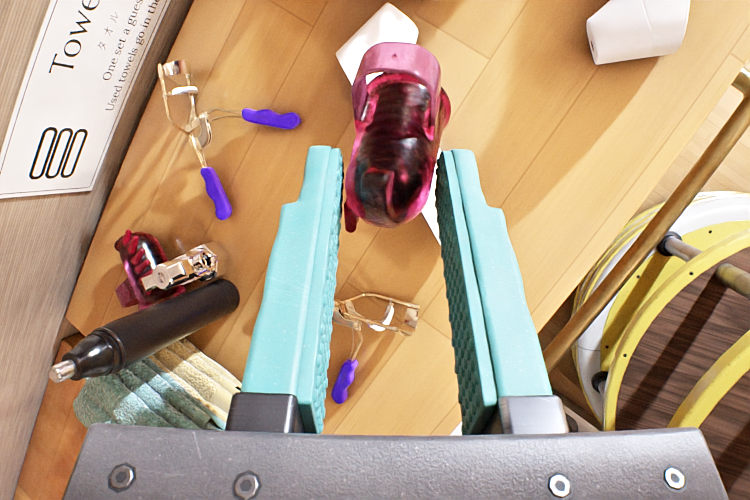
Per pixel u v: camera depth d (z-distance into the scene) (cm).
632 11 20.9
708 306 58.1
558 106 25.7
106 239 36.7
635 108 24.5
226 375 34.6
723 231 76.8
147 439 7.3
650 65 24.0
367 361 31.7
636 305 83.1
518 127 26.5
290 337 10.0
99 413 28.9
